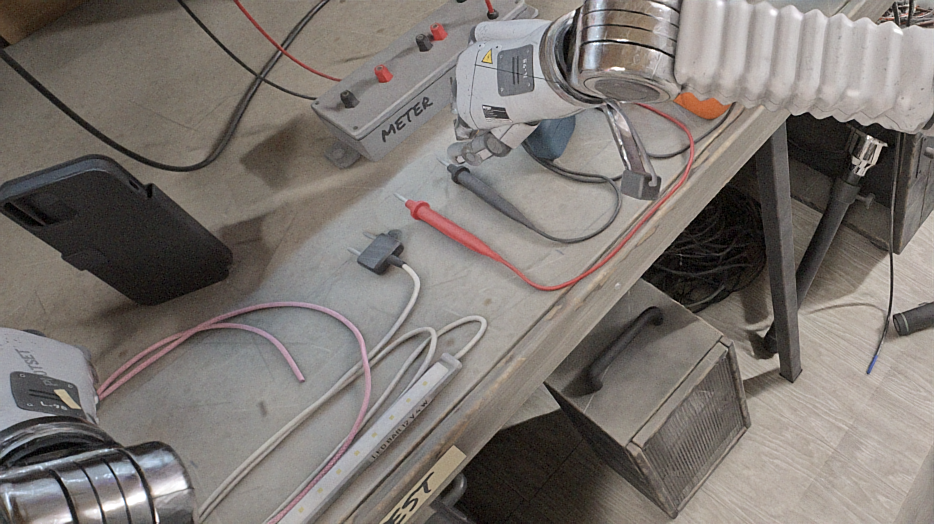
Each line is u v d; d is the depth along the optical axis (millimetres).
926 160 1314
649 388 1104
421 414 605
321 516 566
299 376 623
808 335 1521
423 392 603
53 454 410
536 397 1479
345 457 578
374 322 652
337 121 724
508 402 640
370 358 630
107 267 622
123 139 781
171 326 660
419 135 764
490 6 781
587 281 664
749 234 1627
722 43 474
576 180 722
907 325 1483
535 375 654
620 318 1168
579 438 1430
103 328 662
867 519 1327
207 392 624
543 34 532
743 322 1544
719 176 757
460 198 719
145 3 898
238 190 738
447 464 609
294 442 598
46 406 450
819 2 841
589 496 1372
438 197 721
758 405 1448
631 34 459
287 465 588
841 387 1459
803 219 1671
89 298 679
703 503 1355
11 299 683
